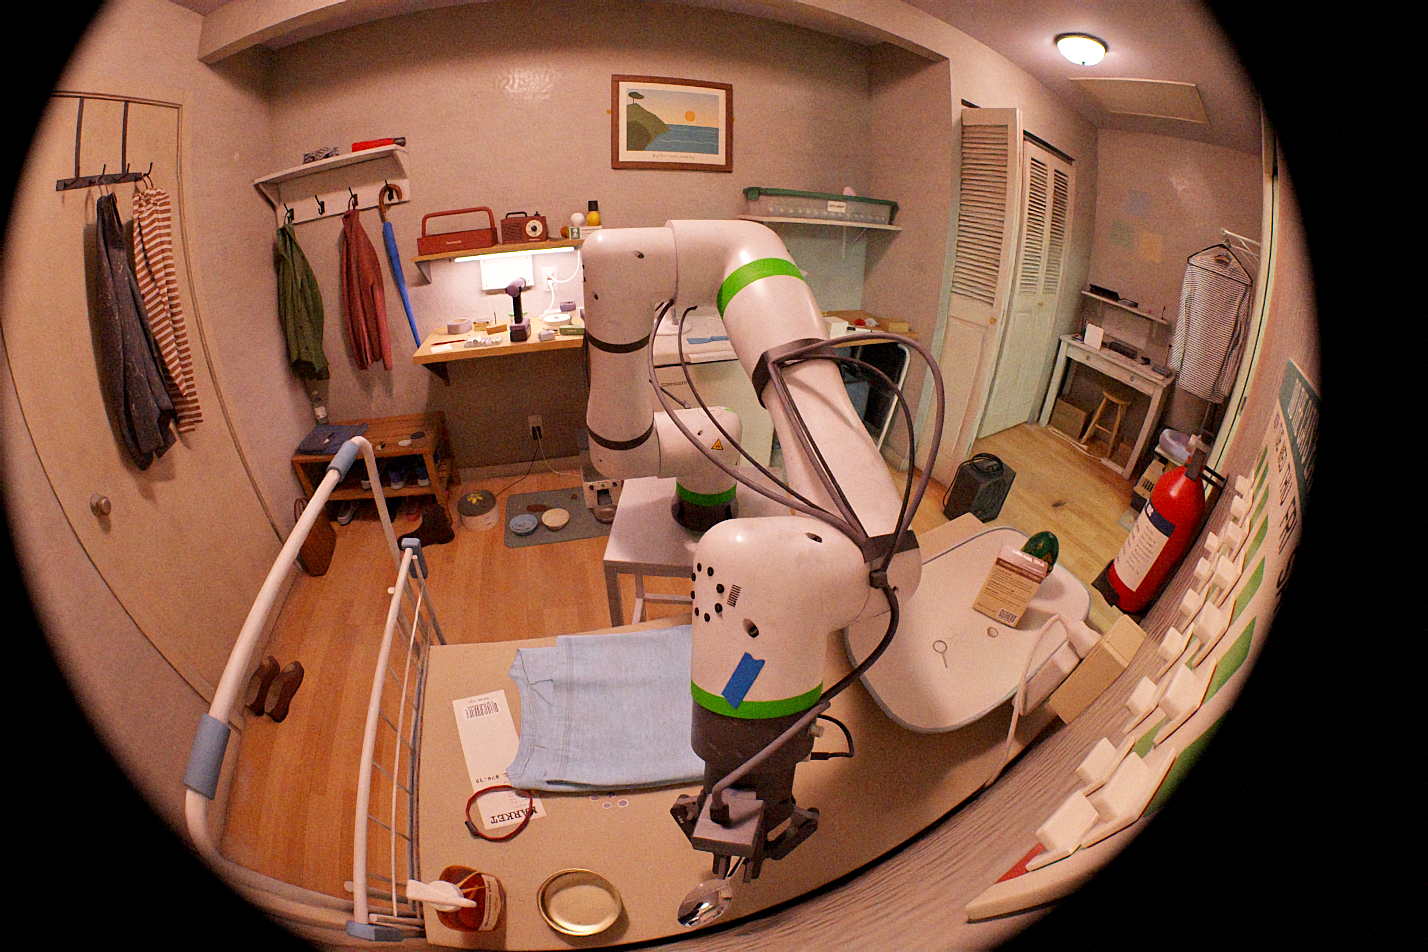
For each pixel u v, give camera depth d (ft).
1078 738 0.473
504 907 0.638
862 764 1.173
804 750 0.747
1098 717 0.469
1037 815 0.255
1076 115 5.600
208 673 2.180
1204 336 3.189
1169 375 5.034
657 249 1.772
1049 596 1.549
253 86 3.596
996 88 4.954
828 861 0.801
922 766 1.083
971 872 0.223
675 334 5.969
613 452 2.533
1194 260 3.194
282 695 2.769
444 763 1.187
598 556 5.797
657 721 1.467
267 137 4.310
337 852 1.478
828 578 0.875
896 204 6.536
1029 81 5.035
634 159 6.143
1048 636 1.293
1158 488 1.068
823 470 1.117
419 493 5.957
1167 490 0.998
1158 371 5.249
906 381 7.123
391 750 2.769
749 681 0.779
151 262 2.176
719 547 0.918
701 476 2.792
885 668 1.462
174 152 2.403
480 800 1.061
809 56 6.072
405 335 6.237
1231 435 2.367
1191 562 0.658
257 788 1.675
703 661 0.863
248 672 2.846
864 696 1.487
